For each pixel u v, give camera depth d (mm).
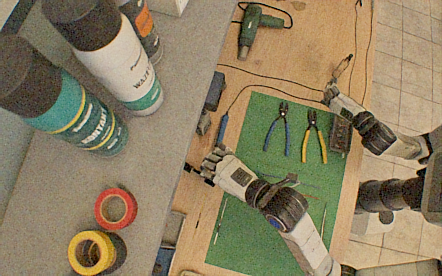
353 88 962
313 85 961
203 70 418
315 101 942
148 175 377
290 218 492
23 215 358
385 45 2050
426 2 2192
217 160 613
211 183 808
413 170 1798
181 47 428
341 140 905
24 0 315
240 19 1027
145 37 353
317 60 987
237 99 943
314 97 950
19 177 372
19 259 342
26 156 380
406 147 731
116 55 246
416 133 1868
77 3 192
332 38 1014
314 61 986
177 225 832
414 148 756
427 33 2100
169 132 393
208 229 834
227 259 810
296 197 511
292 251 575
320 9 1048
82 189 370
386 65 2003
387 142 664
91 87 409
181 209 848
